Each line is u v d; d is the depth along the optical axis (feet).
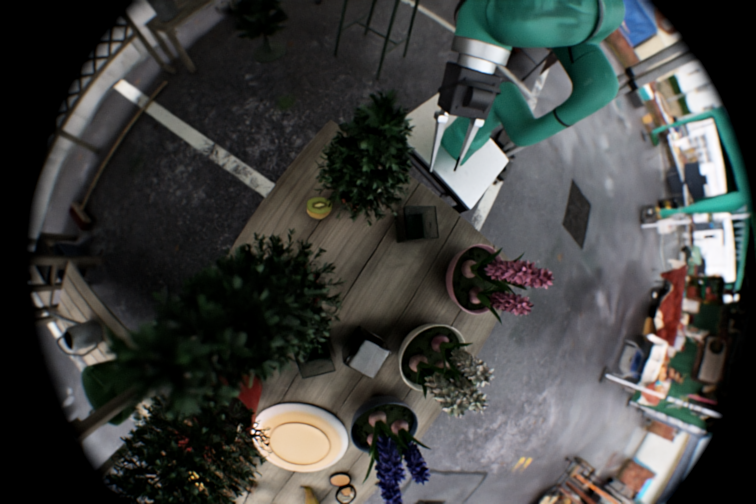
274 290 0.568
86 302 1.706
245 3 2.000
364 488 1.606
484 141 1.886
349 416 1.592
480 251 1.647
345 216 1.604
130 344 2.016
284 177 1.481
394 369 1.697
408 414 1.488
